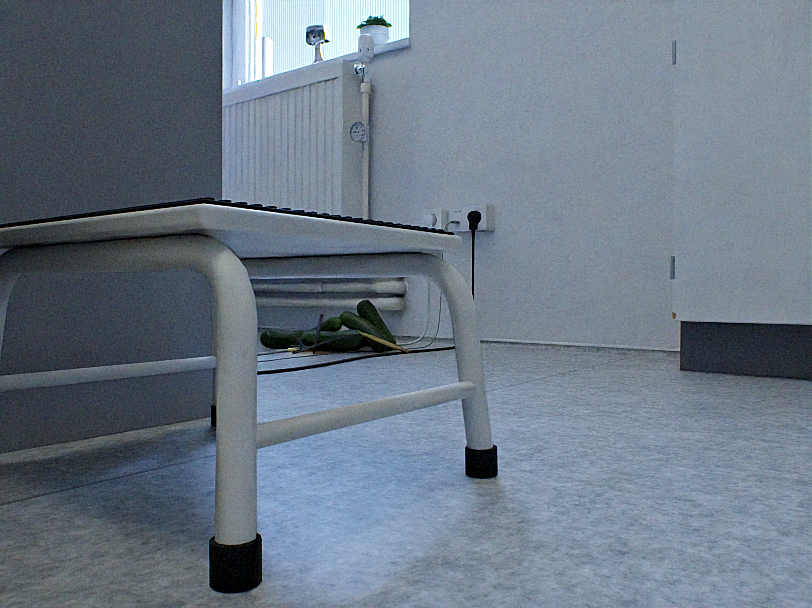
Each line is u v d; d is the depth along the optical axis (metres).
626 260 1.641
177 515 0.459
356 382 1.129
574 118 1.716
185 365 0.713
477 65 1.888
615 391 1.038
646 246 1.611
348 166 2.047
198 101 0.794
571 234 1.727
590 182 1.694
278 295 2.402
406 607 0.328
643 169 1.612
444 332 1.970
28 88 0.638
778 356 1.212
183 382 0.784
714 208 1.210
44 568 0.369
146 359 0.745
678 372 1.281
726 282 1.200
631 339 1.637
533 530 0.435
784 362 1.206
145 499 0.494
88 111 0.686
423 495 0.509
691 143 1.232
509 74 1.827
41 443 0.654
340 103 2.026
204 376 0.808
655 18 1.588
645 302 1.615
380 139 2.106
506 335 1.846
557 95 1.744
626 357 1.569
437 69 1.971
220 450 0.352
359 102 2.082
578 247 1.716
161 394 0.761
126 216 0.404
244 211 0.384
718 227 1.206
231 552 0.341
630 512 0.470
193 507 0.477
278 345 1.710
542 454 0.638
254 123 2.269
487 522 0.450
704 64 1.215
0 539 0.410
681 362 1.316
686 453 0.641
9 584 0.347
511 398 0.968
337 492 0.515
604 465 0.597
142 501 0.489
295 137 2.152
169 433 0.721
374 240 0.481
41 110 0.648
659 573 0.367
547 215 1.766
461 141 1.925
